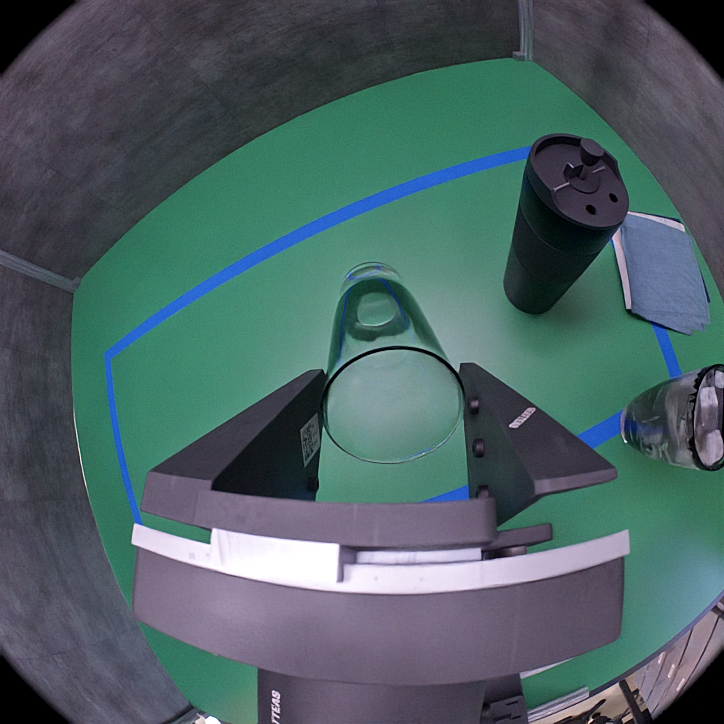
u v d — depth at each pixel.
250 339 0.396
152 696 0.270
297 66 0.352
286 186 0.425
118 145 0.342
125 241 0.523
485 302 0.330
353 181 0.397
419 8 0.268
